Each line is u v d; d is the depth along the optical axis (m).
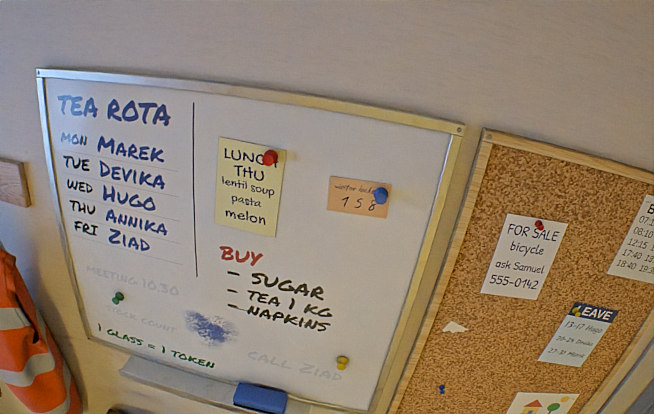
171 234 0.669
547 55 0.464
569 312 0.610
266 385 0.806
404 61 0.503
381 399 0.792
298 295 0.681
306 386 0.787
